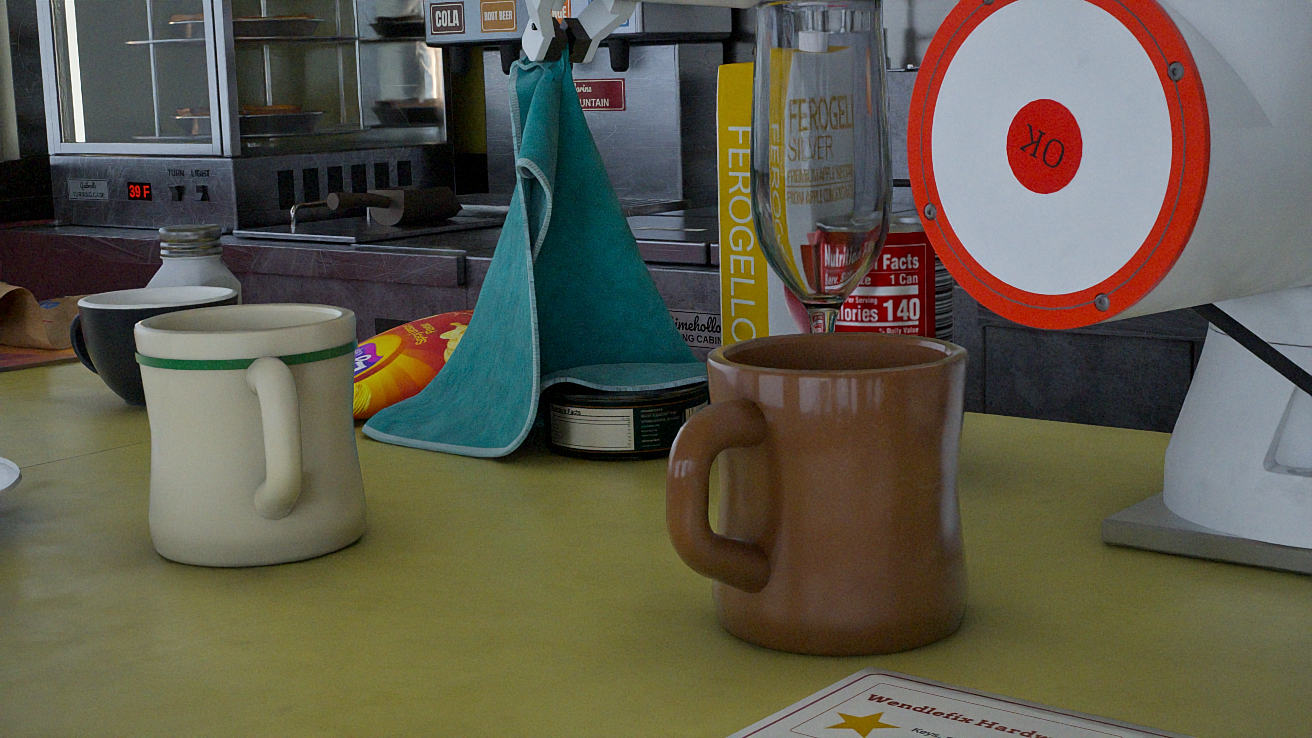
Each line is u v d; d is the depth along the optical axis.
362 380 1.001
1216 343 0.706
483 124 3.170
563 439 0.896
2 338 1.296
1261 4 0.530
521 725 0.533
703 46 2.768
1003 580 0.668
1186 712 0.529
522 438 0.881
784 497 0.583
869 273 0.809
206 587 0.687
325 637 0.622
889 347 0.642
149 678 0.584
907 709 0.537
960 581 0.603
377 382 0.999
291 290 2.517
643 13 2.617
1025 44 0.570
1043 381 1.826
